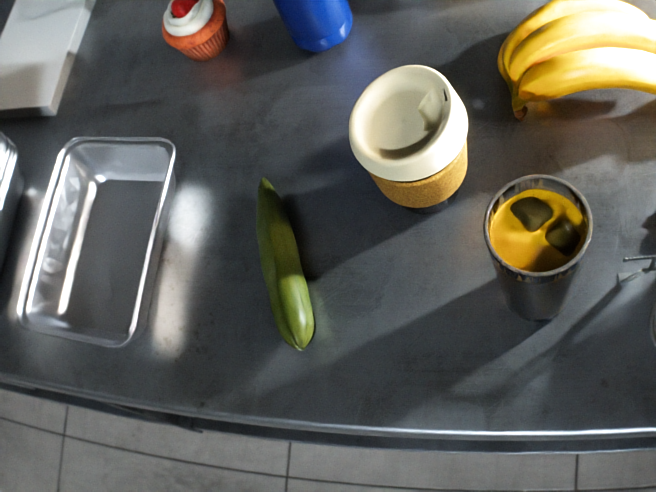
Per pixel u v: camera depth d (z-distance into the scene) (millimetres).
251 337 616
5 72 810
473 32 732
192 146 725
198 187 700
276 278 599
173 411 605
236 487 1391
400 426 558
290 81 742
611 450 1158
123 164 707
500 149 664
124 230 691
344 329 607
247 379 598
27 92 783
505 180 648
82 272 676
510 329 582
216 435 1456
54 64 796
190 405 593
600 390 543
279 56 761
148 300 638
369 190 667
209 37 737
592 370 553
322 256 643
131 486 1418
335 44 734
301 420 573
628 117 656
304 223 662
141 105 765
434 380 573
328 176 681
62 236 673
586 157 645
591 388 546
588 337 567
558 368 559
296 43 738
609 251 599
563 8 642
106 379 616
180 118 746
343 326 608
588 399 542
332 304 620
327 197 671
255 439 1440
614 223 610
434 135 530
